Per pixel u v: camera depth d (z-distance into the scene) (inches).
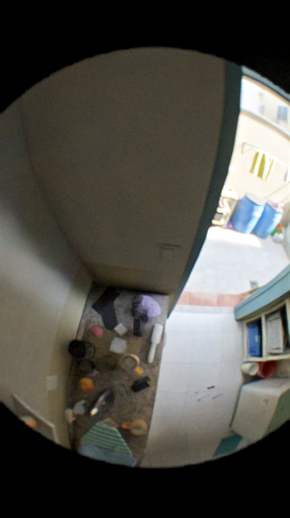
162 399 37.97
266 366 38.22
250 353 44.44
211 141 8.01
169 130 7.88
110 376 21.14
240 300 66.28
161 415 31.85
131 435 10.33
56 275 19.14
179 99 5.24
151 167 11.03
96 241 21.01
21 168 8.02
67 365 18.76
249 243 91.96
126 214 16.07
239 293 66.80
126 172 11.63
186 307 65.61
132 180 12.34
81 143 8.76
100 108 5.92
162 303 31.97
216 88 3.42
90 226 18.34
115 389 19.23
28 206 11.40
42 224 14.77
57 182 12.32
